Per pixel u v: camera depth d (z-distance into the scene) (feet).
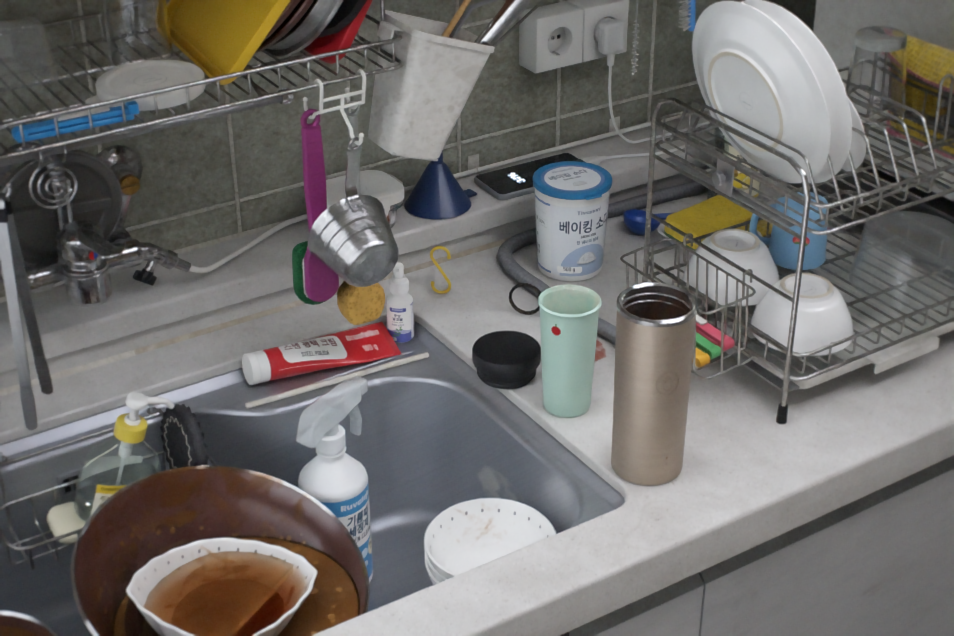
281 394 5.527
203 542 4.995
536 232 6.169
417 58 5.043
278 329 5.826
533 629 4.458
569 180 6.029
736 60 4.961
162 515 5.193
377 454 5.792
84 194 5.406
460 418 5.660
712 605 5.037
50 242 5.430
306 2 4.799
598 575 4.538
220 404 5.510
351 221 5.079
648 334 4.624
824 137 4.846
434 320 5.880
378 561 5.740
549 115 6.699
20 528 5.298
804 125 4.858
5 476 5.184
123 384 5.487
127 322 5.556
